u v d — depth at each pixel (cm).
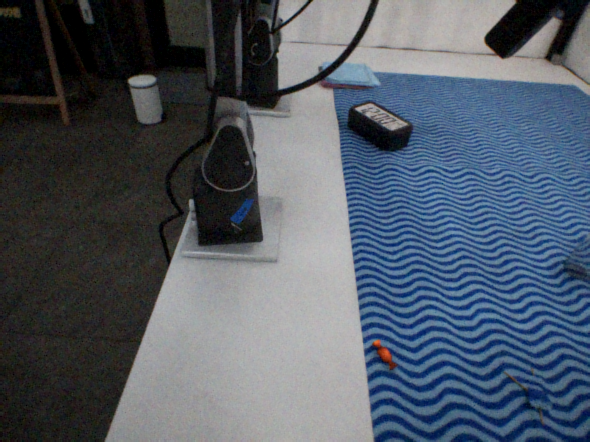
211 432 35.4
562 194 66.9
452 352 42.8
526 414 38.0
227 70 38.4
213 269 50.2
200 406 37.1
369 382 39.7
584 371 41.8
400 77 104.7
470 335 44.5
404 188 65.8
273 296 47.4
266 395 38.3
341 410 37.5
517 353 43.1
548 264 53.9
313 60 111.5
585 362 42.6
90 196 193.7
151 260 163.8
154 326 43.4
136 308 145.4
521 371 41.4
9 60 226.3
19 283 151.2
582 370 41.9
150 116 247.8
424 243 55.8
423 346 43.2
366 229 57.4
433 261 53.2
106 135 239.0
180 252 51.0
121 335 136.6
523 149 78.2
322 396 38.5
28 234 171.5
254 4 113.3
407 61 115.1
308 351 42.1
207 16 34.9
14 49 223.7
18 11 214.7
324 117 84.5
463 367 41.5
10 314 140.5
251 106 84.3
